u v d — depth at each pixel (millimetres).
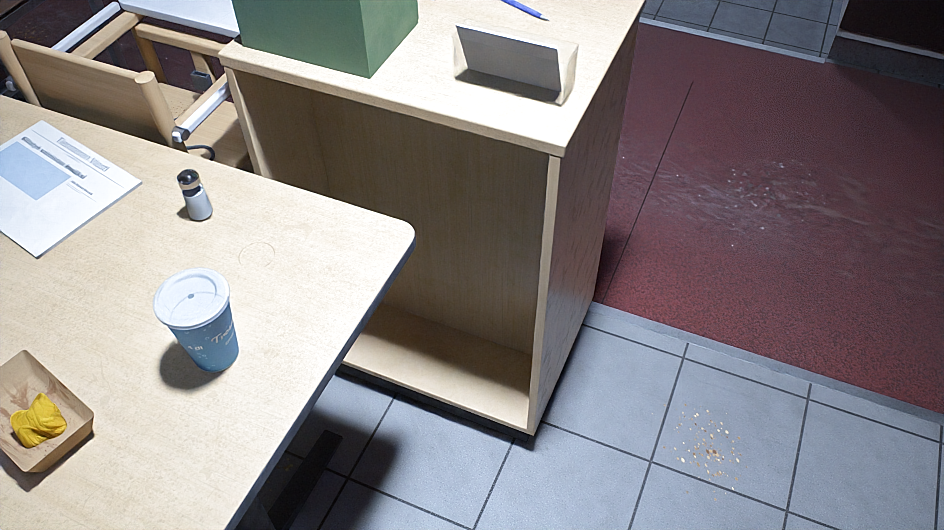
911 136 2448
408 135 1456
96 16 1576
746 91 2606
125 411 993
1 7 1770
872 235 2173
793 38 2808
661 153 2407
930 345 1928
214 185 1265
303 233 1193
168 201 1243
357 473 1730
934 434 1768
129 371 1033
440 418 1817
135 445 962
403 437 1787
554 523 1649
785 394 1845
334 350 1051
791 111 2535
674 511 1662
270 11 1162
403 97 1149
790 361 1905
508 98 1144
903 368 1886
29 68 1389
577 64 1197
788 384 1862
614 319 1996
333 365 1043
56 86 1394
